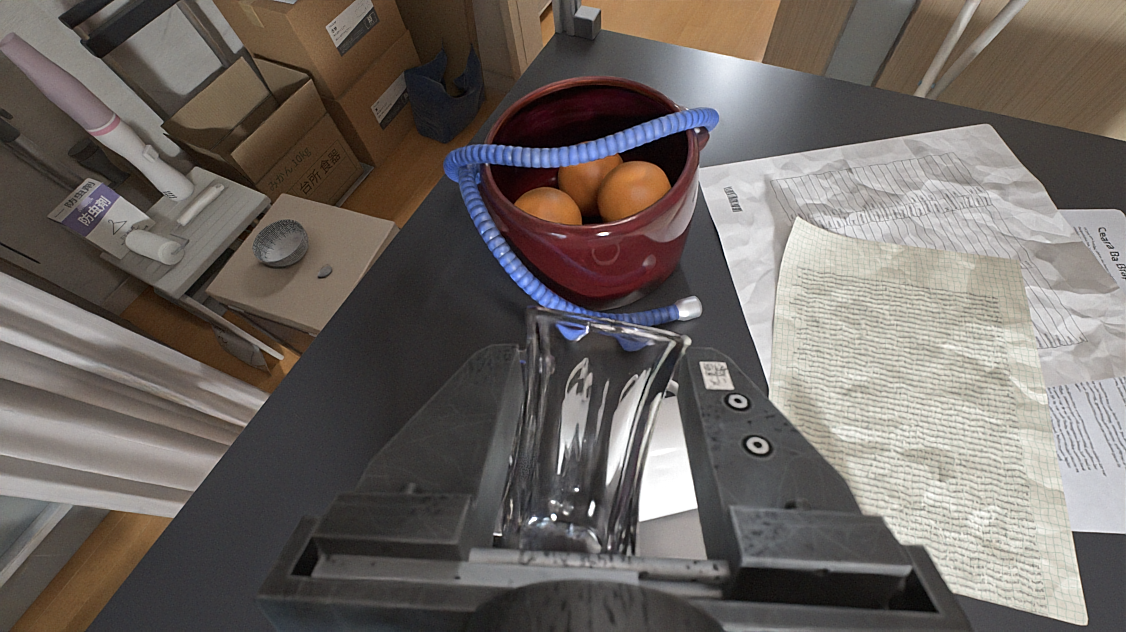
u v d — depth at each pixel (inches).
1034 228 17.52
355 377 17.37
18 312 27.49
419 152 65.77
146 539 45.12
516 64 62.47
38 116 45.31
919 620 3.66
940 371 15.42
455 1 58.66
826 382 15.57
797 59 45.84
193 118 51.87
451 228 20.15
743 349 16.47
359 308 18.73
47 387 29.47
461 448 5.31
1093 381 14.89
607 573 4.10
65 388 30.43
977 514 13.51
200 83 56.29
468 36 61.22
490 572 4.15
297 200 40.75
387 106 62.46
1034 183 18.28
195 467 42.31
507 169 18.25
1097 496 13.46
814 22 42.57
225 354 53.72
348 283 36.22
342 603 3.93
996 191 18.27
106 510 46.08
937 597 3.79
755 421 5.50
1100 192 18.01
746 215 18.88
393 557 4.28
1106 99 37.56
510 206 14.33
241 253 38.60
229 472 16.17
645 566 4.31
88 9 42.21
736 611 3.76
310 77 54.29
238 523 15.36
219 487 15.96
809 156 20.10
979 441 14.38
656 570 4.29
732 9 73.86
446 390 6.15
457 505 4.39
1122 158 18.62
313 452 16.22
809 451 5.11
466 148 15.09
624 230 13.77
